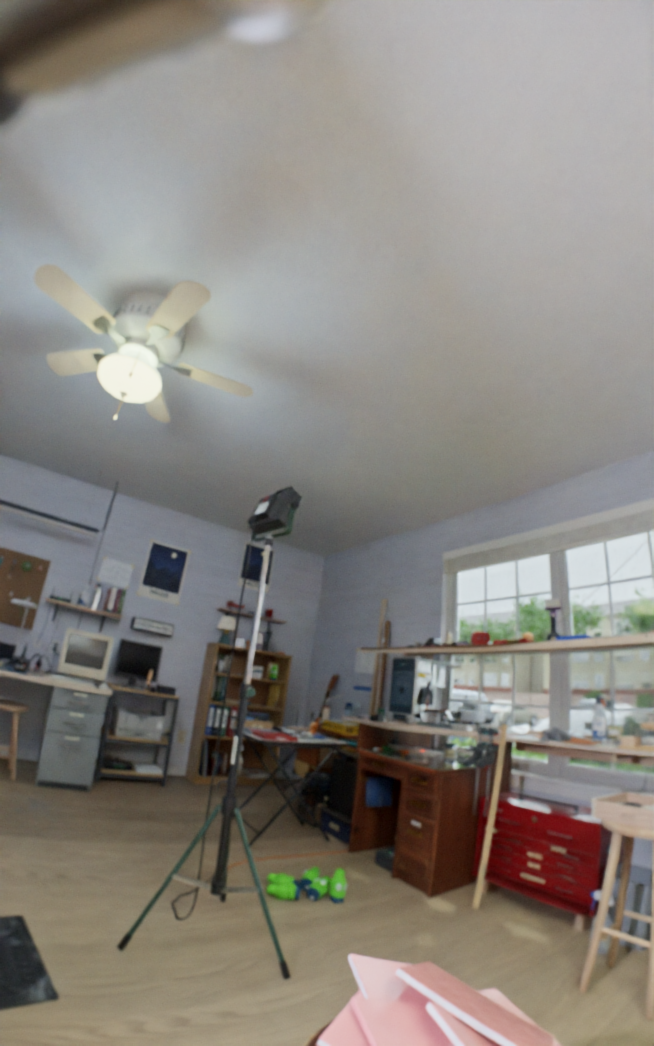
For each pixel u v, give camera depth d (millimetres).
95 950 1039
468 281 1432
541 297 1430
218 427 2618
